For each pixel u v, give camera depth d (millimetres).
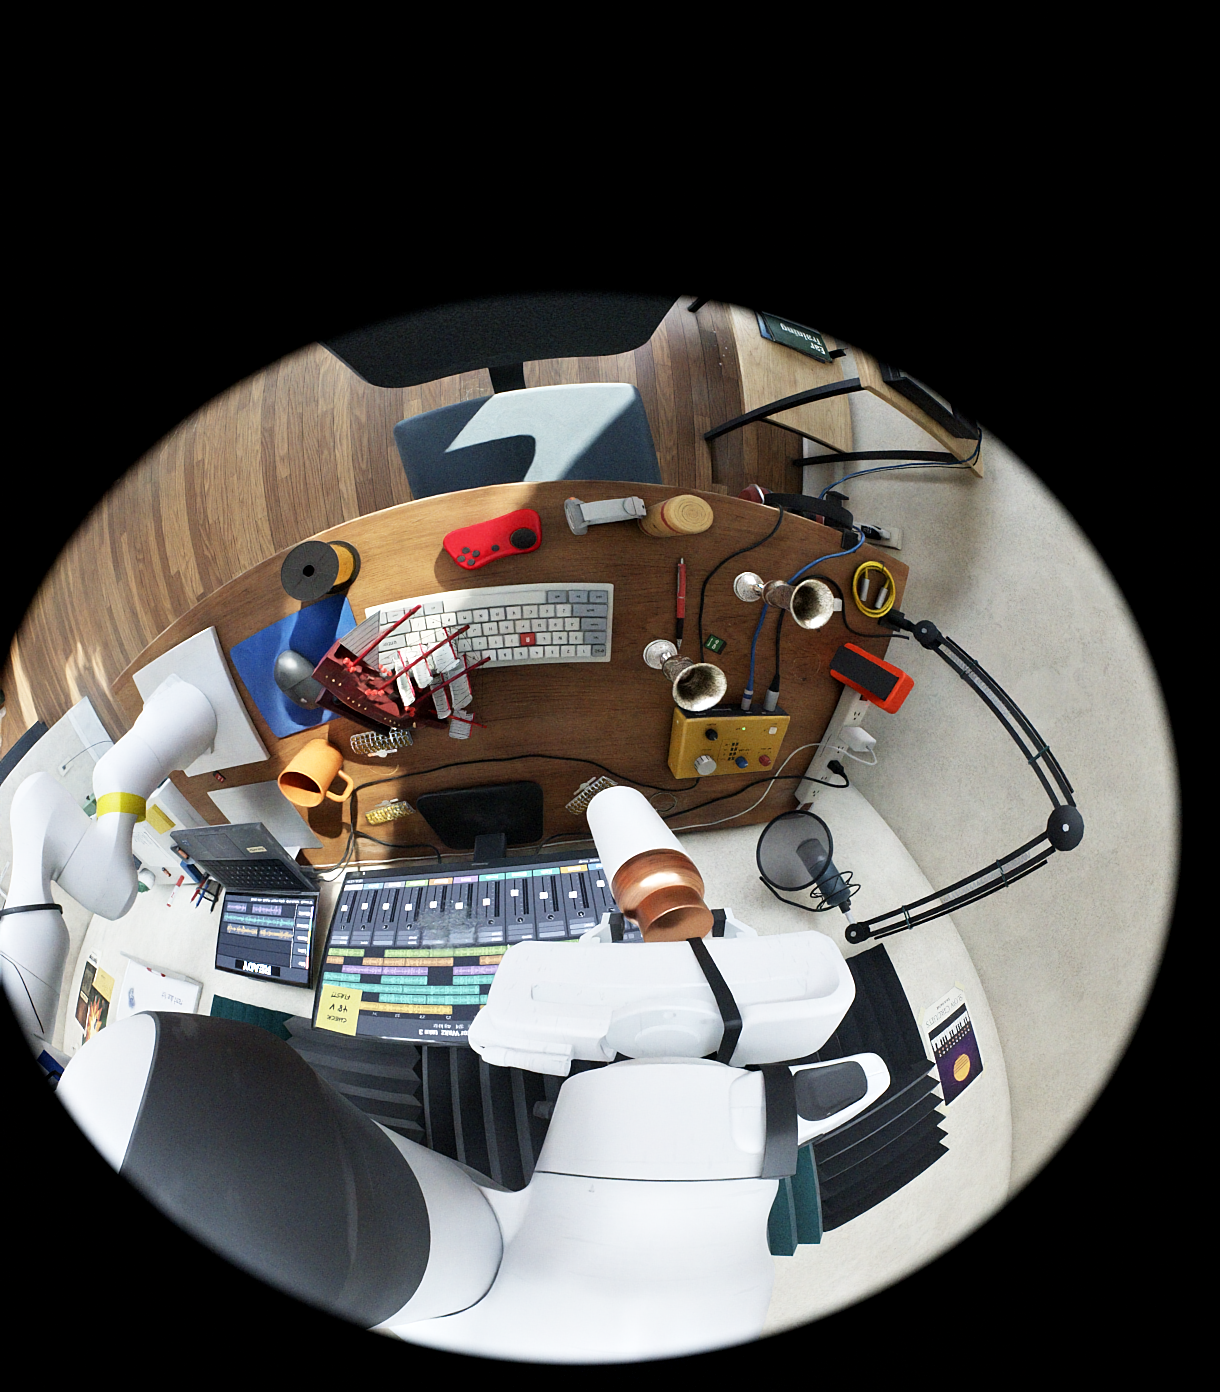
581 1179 51
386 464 389
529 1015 144
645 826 281
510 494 216
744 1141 54
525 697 442
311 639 301
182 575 343
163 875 588
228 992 441
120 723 600
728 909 219
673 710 484
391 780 522
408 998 370
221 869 444
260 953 450
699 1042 130
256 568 191
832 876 463
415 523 224
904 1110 216
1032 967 212
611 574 313
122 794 156
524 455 281
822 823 458
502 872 520
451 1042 331
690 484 559
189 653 223
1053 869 206
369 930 443
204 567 383
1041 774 136
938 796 551
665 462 496
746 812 710
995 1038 235
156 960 432
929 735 545
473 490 204
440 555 265
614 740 520
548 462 300
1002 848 356
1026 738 255
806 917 584
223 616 219
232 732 355
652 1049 137
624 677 433
